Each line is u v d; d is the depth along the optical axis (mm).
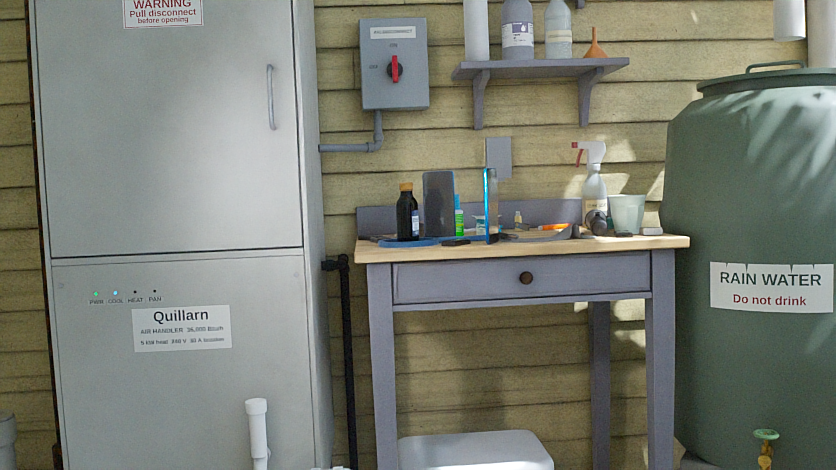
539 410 2104
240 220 1466
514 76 1980
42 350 1991
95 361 1469
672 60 2054
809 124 1454
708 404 1615
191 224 1461
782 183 1472
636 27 2039
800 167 1459
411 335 2066
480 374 2086
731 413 1570
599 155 1951
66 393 1470
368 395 2065
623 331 2103
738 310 1535
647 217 2083
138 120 1439
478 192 2043
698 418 1647
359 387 2064
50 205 1440
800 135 1459
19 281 1981
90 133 1435
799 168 1459
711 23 2053
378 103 1925
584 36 2029
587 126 2056
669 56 2054
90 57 1424
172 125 1444
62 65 1422
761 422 1530
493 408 2097
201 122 1448
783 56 2075
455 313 2064
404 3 1993
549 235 1735
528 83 2027
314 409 1506
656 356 1583
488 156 1991
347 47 1990
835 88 1494
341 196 2020
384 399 1551
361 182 2024
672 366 1587
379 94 1923
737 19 2058
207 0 1432
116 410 1479
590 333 2046
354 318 2046
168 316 1472
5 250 1970
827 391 1475
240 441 1500
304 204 1475
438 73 2012
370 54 1914
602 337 2016
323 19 1985
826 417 1483
